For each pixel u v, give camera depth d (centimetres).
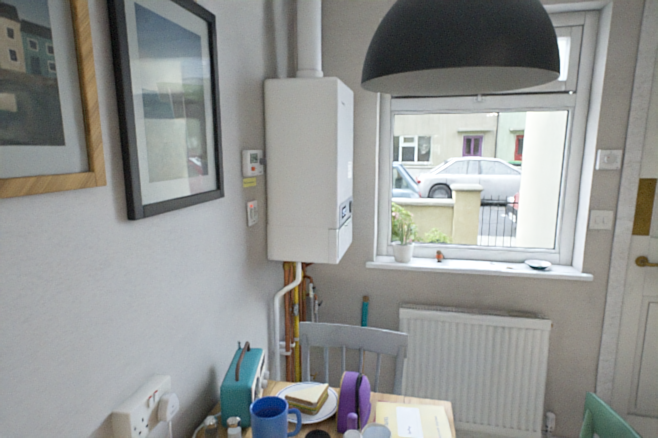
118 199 84.7
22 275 64.8
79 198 75.0
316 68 170.6
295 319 194.6
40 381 68.7
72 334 74.6
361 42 192.9
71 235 73.5
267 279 173.6
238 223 142.8
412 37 54.5
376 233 216.7
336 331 152.4
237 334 145.4
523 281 196.5
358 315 216.6
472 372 198.6
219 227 128.9
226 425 114.3
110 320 83.8
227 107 131.6
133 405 86.9
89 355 78.7
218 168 123.1
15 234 63.4
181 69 104.0
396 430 112.8
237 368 115.1
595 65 184.1
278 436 105.1
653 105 180.3
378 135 207.9
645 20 168.0
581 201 192.9
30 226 65.8
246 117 146.5
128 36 85.0
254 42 151.4
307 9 165.7
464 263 204.2
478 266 199.1
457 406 203.1
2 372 62.3
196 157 112.4
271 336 181.3
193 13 108.1
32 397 67.4
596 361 196.0
